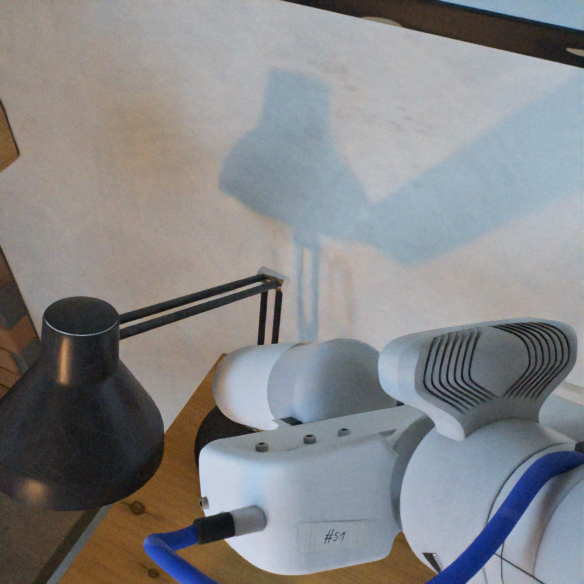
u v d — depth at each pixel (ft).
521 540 0.822
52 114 2.897
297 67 2.215
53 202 3.313
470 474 0.929
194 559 2.812
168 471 3.066
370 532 1.069
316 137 2.363
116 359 1.778
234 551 2.831
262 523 1.021
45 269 3.761
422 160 2.234
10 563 4.111
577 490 0.807
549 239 2.214
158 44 2.405
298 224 2.674
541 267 2.299
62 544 4.205
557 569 0.768
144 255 3.264
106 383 1.759
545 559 0.786
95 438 1.734
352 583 2.743
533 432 0.955
